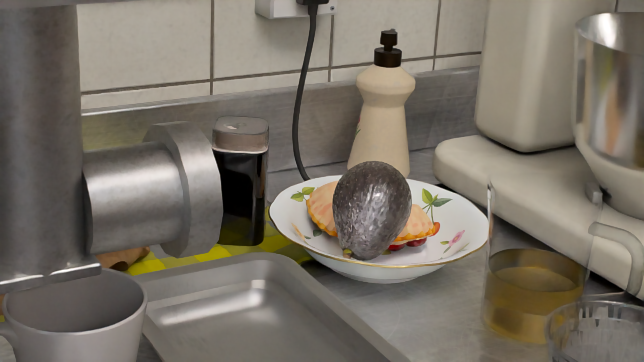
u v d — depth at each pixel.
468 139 1.179
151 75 1.082
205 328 0.843
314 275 0.945
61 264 0.620
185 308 0.851
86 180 0.619
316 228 1.004
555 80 1.104
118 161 0.636
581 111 0.973
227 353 0.808
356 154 1.154
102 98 1.064
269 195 1.119
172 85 1.101
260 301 0.879
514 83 1.109
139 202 0.632
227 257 0.880
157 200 0.638
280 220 0.947
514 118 1.119
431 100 1.265
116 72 1.061
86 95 1.054
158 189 0.638
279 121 1.162
